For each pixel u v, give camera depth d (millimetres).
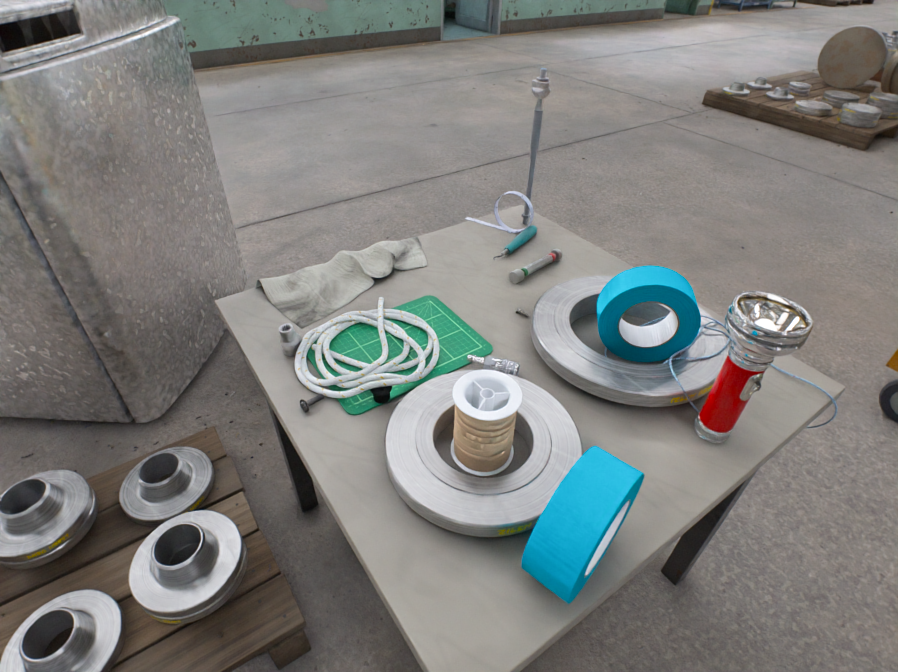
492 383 579
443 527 524
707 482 583
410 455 571
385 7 5401
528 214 1061
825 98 3638
